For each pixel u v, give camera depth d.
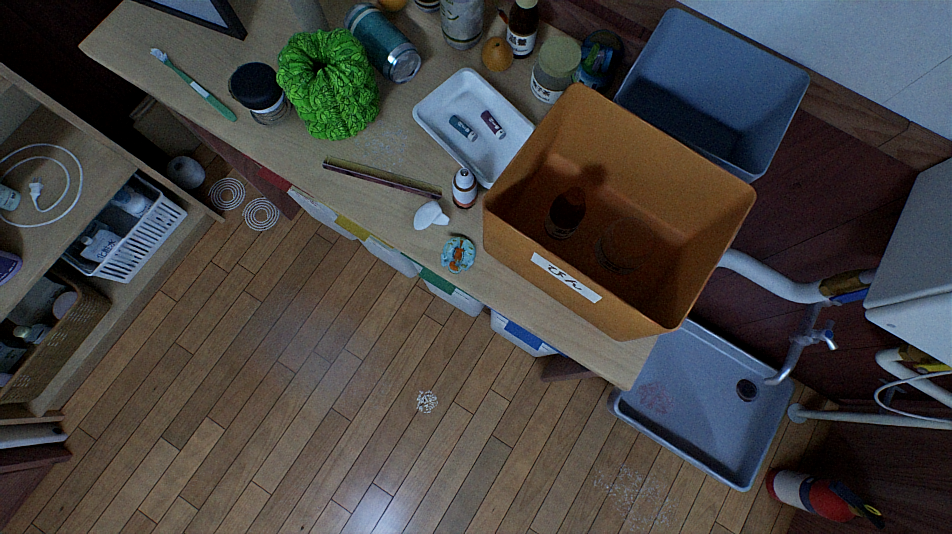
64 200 1.154
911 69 0.565
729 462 1.410
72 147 1.188
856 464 1.307
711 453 1.415
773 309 1.216
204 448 1.423
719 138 0.744
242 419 1.446
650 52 0.698
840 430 1.429
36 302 1.343
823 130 0.692
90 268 1.354
